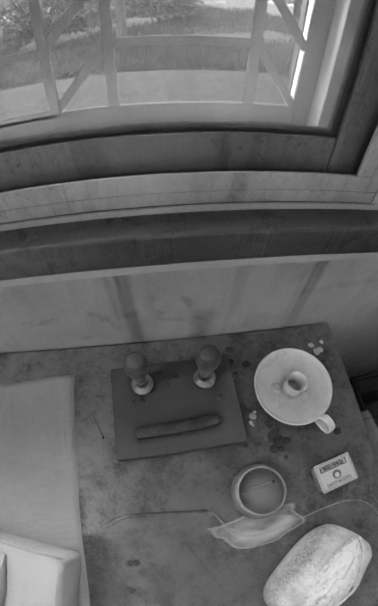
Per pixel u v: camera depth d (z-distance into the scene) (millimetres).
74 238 234
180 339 448
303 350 444
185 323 418
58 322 374
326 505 319
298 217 260
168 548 290
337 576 232
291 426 379
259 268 340
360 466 346
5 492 308
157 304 371
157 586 263
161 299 364
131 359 318
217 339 450
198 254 262
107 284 327
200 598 256
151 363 424
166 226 245
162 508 317
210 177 231
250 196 251
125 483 331
